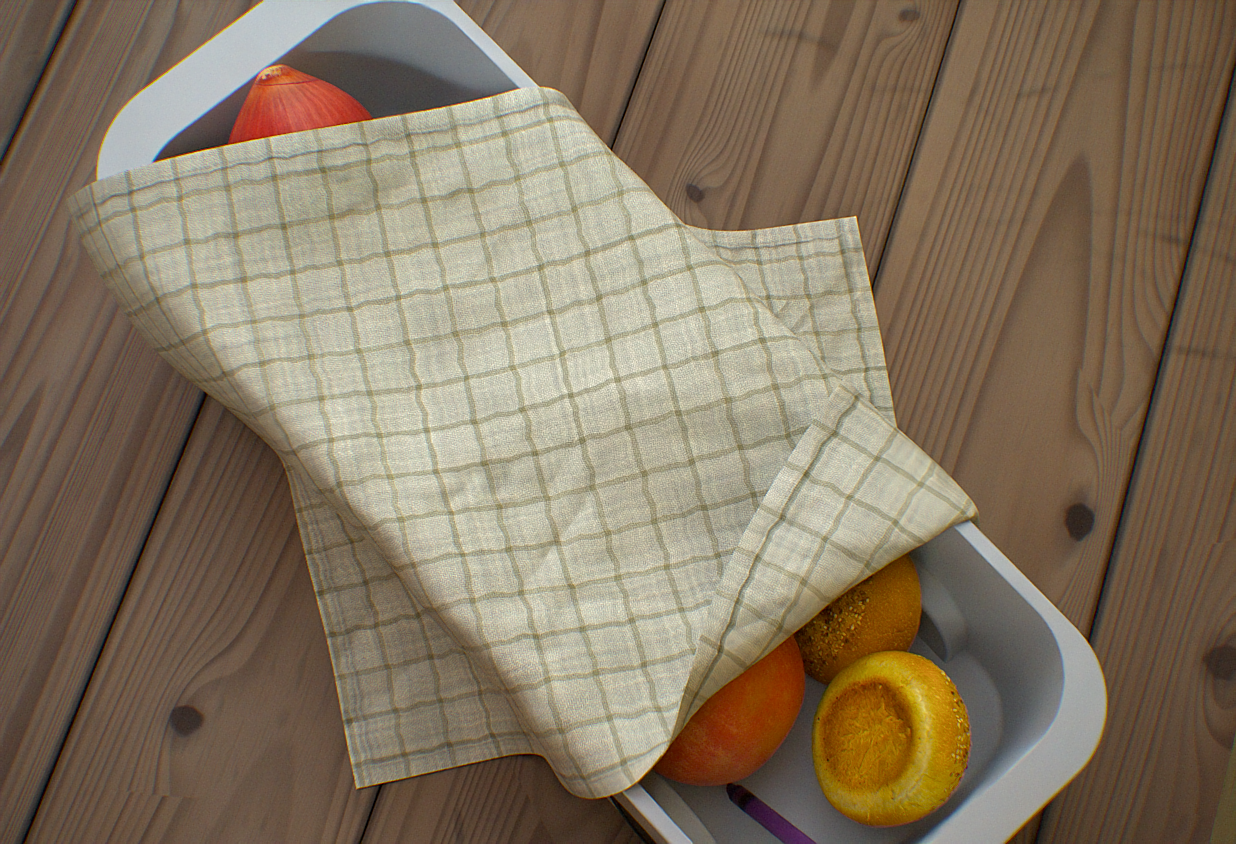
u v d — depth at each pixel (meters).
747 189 1.080
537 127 0.961
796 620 0.891
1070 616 1.009
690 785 0.963
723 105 1.095
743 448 0.924
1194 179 1.084
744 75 1.101
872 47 1.107
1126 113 1.096
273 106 0.944
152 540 1.019
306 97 0.946
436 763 0.984
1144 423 1.046
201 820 0.976
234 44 0.975
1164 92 1.100
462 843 0.973
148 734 0.988
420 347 0.943
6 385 1.043
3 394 1.042
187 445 1.034
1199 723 0.993
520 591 0.899
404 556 0.898
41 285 1.061
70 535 1.019
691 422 0.925
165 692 0.995
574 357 0.941
